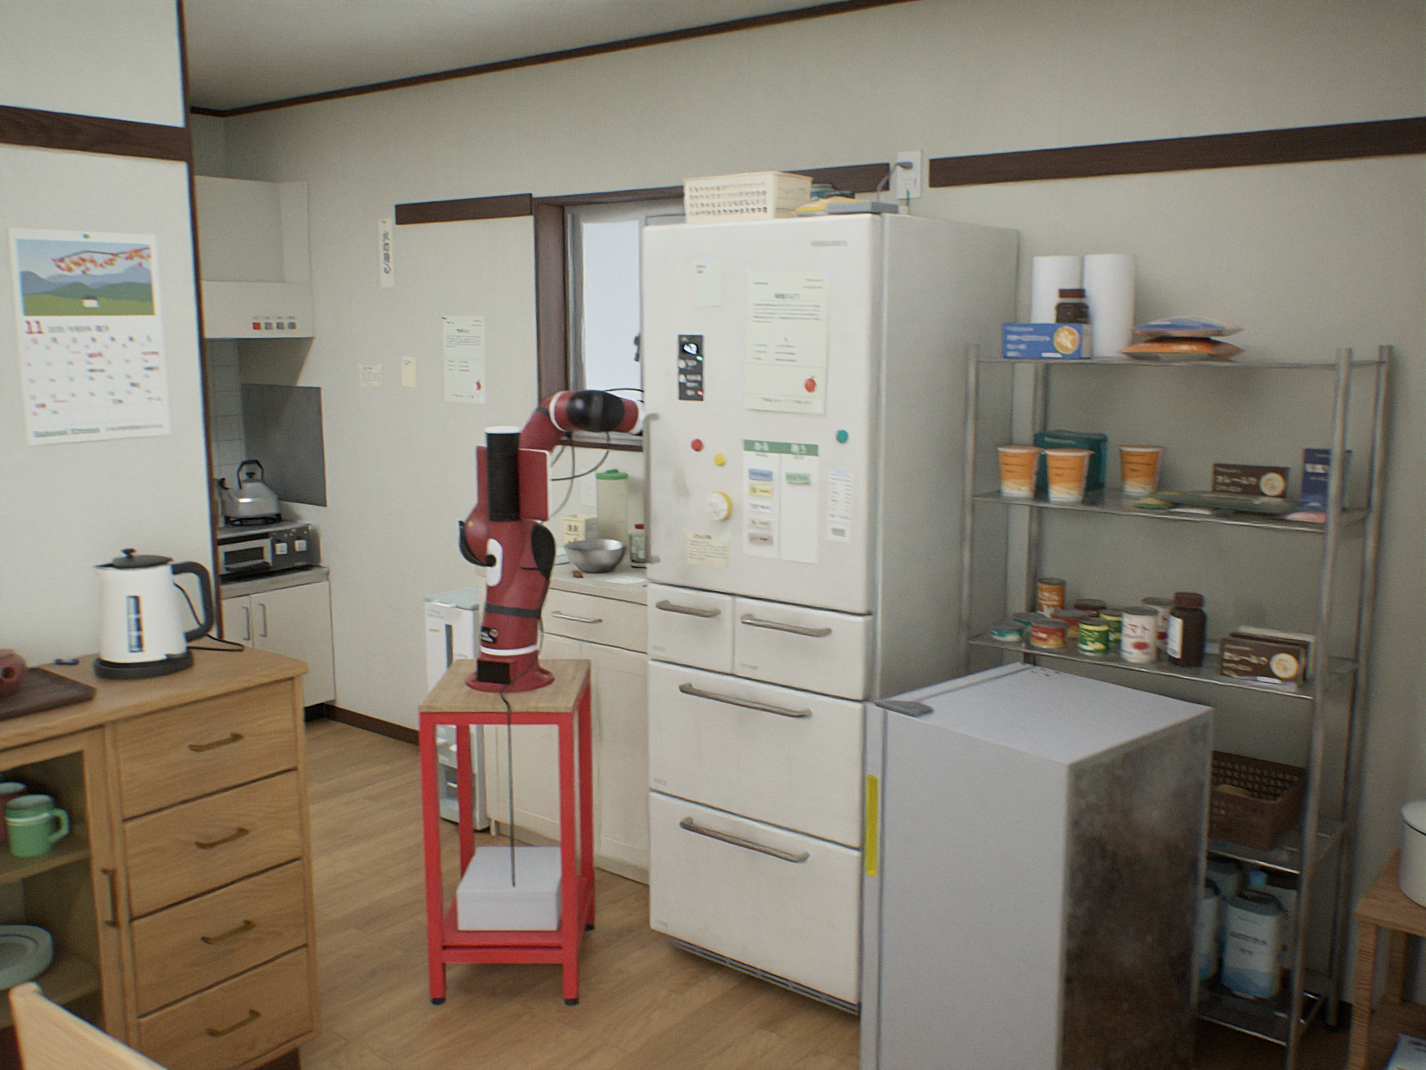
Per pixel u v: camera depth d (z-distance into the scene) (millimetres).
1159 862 2401
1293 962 2612
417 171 4501
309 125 4835
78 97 2579
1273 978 2715
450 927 3112
